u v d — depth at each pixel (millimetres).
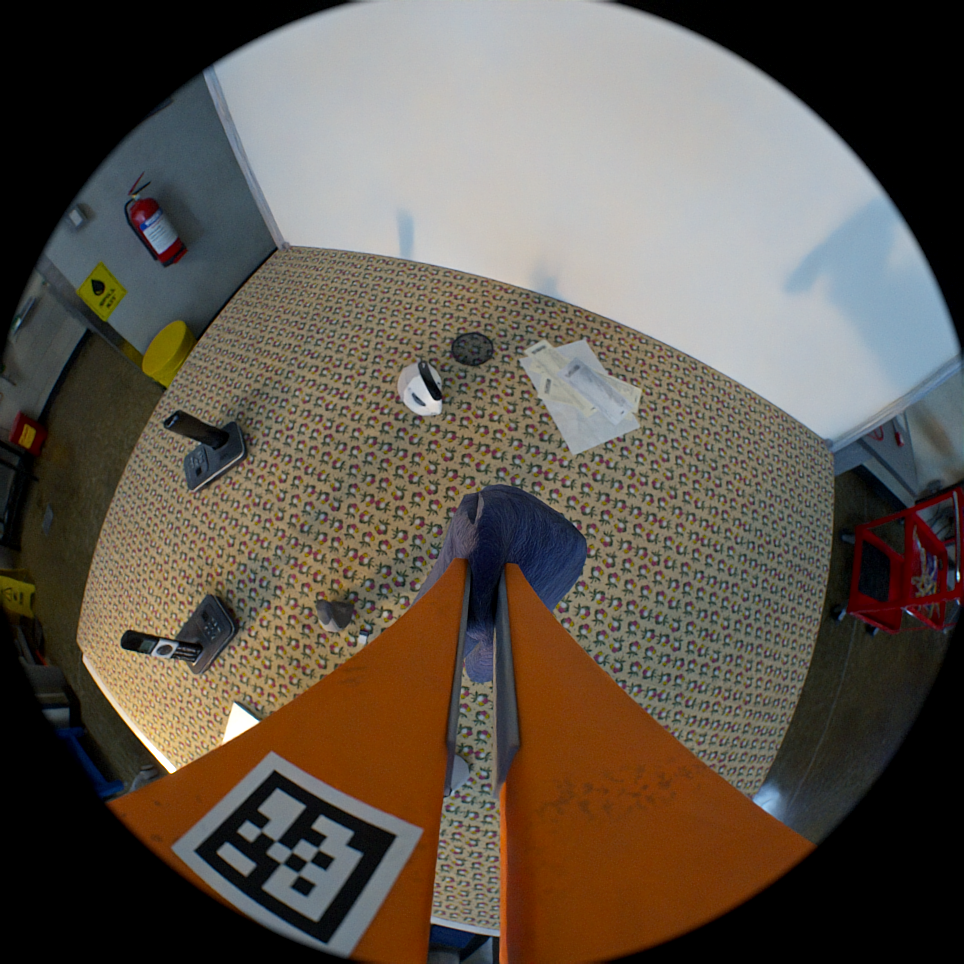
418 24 193
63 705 725
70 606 1080
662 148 308
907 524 761
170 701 434
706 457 594
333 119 392
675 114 246
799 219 276
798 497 570
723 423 617
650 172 356
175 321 1210
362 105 360
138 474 581
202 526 549
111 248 702
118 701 409
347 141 445
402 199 574
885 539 1235
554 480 579
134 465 588
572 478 580
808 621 488
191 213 1017
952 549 978
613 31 155
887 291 243
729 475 584
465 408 618
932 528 1084
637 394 631
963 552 381
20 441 1136
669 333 643
